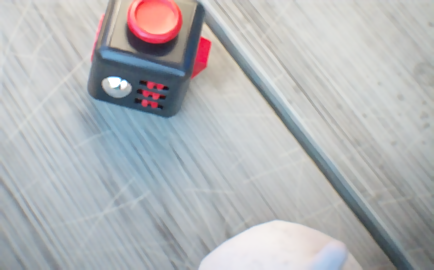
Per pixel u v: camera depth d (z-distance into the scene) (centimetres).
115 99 37.5
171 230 36.2
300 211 37.3
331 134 39.1
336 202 37.7
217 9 41.0
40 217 35.6
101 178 36.7
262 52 40.4
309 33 41.2
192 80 39.3
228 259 31.6
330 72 40.4
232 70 39.8
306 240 31.8
